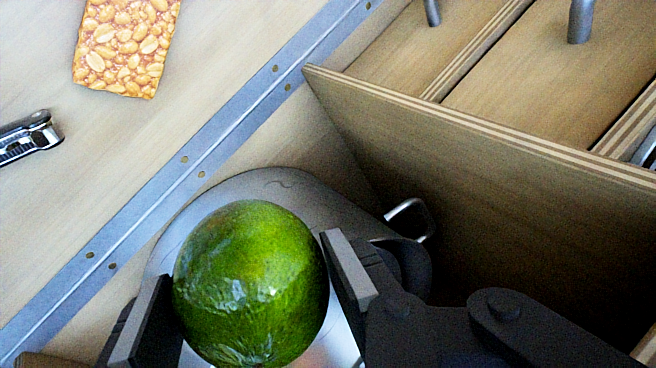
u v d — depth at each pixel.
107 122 0.203
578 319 0.227
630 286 0.157
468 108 0.198
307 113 0.279
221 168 0.258
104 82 0.180
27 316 0.226
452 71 0.211
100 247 0.232
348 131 0.282
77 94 0.189
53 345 0.246
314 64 0.250
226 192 0.248
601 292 0.179
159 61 0.189
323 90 0.254
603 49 0.176
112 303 0.257
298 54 0.250
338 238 0.105
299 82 0.261
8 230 0.199
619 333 0.200
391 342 0.065
